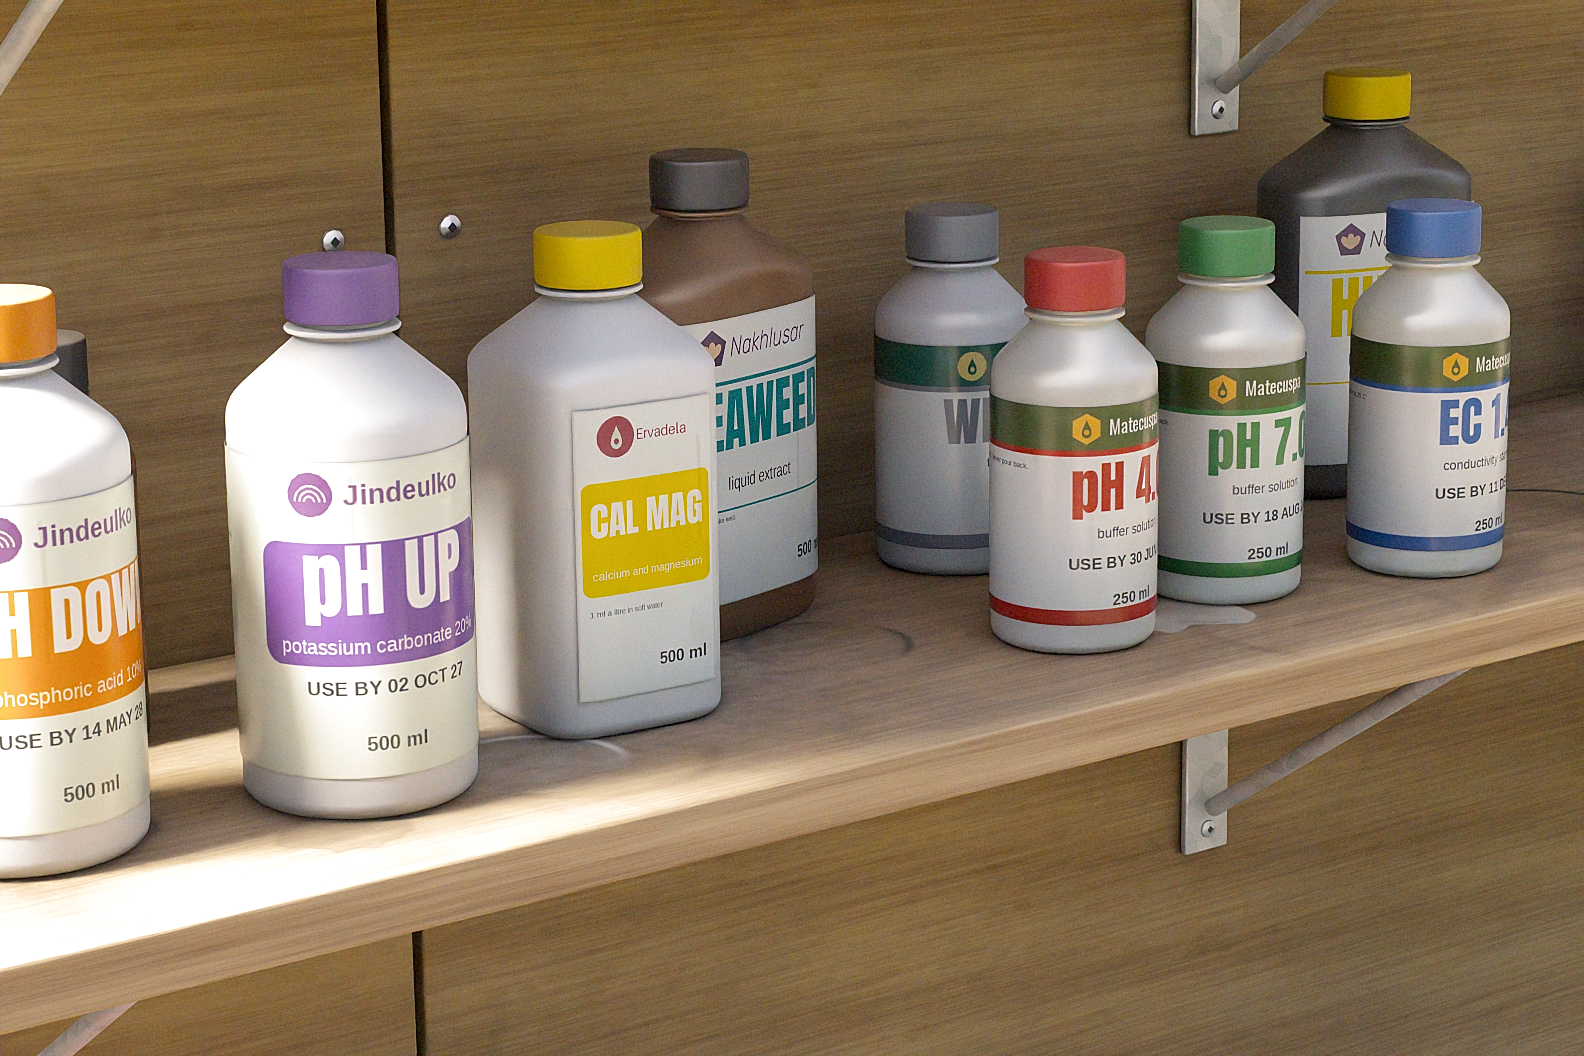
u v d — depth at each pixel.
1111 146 1.515
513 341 1.194
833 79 1.425
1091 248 1.297
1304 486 1.508
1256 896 1.647
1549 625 1.364
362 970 1.371
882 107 1.441
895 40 1.439
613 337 1.185
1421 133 1.620
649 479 1.191
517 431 1.187
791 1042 1.502
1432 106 1.621
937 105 1.457
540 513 1.185
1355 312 1.388
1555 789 1.755
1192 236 1.338
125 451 1.079
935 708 1.235
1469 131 1.638
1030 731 1.220
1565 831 1.765
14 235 1.234
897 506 1.399
